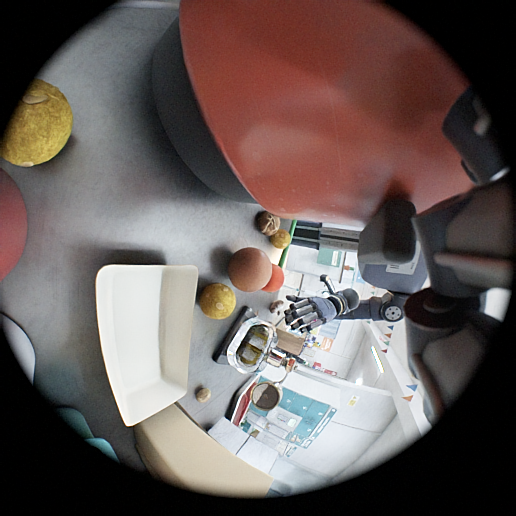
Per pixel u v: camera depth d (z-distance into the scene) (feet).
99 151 0.208
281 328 11.081
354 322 13.953
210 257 0.554
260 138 0.166
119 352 0.260
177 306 0.387
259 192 0.268
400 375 3.875
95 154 0.203
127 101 0.220
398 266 1.198
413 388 2.362
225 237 0.615
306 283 18.146
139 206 0.315
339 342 14.147
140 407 0.226
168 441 0.171
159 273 0.379
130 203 0.294
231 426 0.625
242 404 0.899
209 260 0.552
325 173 0.172
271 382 0.565
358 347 12.786
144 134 0.283
